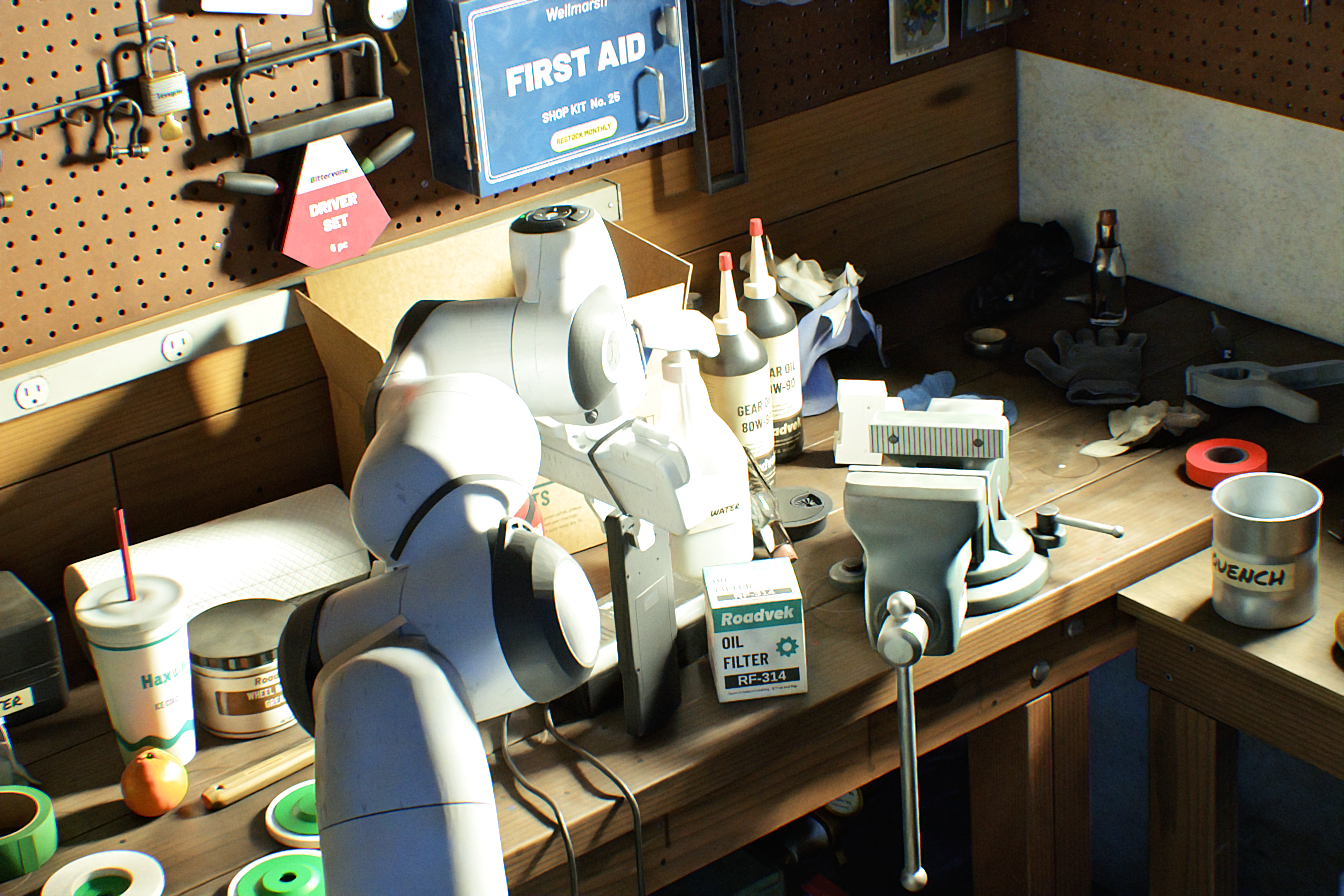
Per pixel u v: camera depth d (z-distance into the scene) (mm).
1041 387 2916
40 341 2530
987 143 3263
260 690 2318
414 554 1672
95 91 2487
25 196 2476
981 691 2485
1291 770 3255
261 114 2608
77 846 2196
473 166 2679
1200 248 3100
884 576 2266
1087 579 2500
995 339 3037
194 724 2371
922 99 3171
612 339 2001
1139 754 3489
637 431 2108
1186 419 2725
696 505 2115
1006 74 3248
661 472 2092
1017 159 3305
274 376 2710
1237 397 2800
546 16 2672
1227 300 3091
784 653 2316
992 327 3037
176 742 2289
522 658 1615
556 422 2169
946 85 3189
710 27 2932
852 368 3008
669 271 2620
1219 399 2814
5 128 2443
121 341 2560
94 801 2261
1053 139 3250
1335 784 3198
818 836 2728
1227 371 2856
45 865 2173
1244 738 3308
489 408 1751
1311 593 2436
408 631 1631
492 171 2687
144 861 2139
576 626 1629
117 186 2533
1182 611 2479
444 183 2740
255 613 2372
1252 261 3038
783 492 2669
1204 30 2952
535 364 1969
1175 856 2613
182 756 2300
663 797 2230
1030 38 3191
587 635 1639
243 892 2094
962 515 2247
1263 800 3315
